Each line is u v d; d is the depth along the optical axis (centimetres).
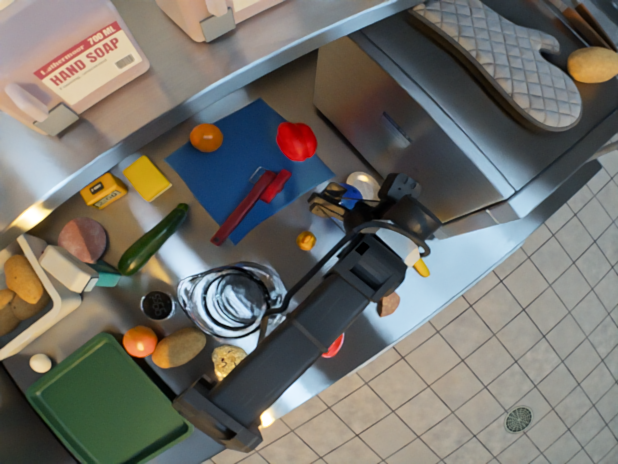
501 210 48.5
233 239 74.4
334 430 154.6
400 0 28.8
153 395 67.9
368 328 74.0
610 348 171.0
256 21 26.9
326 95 69.4
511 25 47.7
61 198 25.1
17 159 23.7
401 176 50.1
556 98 46.1
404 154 61.3
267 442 151.3
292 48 27.2
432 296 76.0
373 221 42.5
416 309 75.3
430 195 64.2
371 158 74.5
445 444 157.0
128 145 25.5
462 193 54.4
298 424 153.9
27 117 20.5
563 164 47.8
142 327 66.7
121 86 24.9
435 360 163.2
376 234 44.3
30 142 24.0
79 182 25.1
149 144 76.2
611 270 177.8
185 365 69.8
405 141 57.6
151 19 26.3
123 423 66.2
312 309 36.5
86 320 69.3
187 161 76.1
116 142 24.5
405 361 162.2
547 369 166.5
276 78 80.8
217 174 76.3
